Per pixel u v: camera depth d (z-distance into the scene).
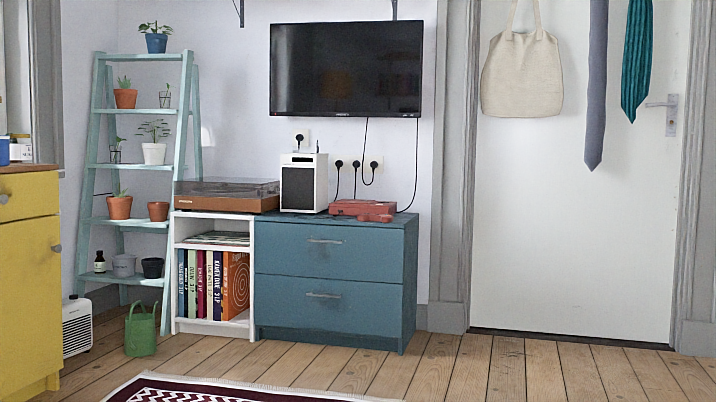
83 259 3.068
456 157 2.960
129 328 2.568
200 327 2.947
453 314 3.005
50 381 2.281
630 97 2.811
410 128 3.016
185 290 2.923
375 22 2.926
